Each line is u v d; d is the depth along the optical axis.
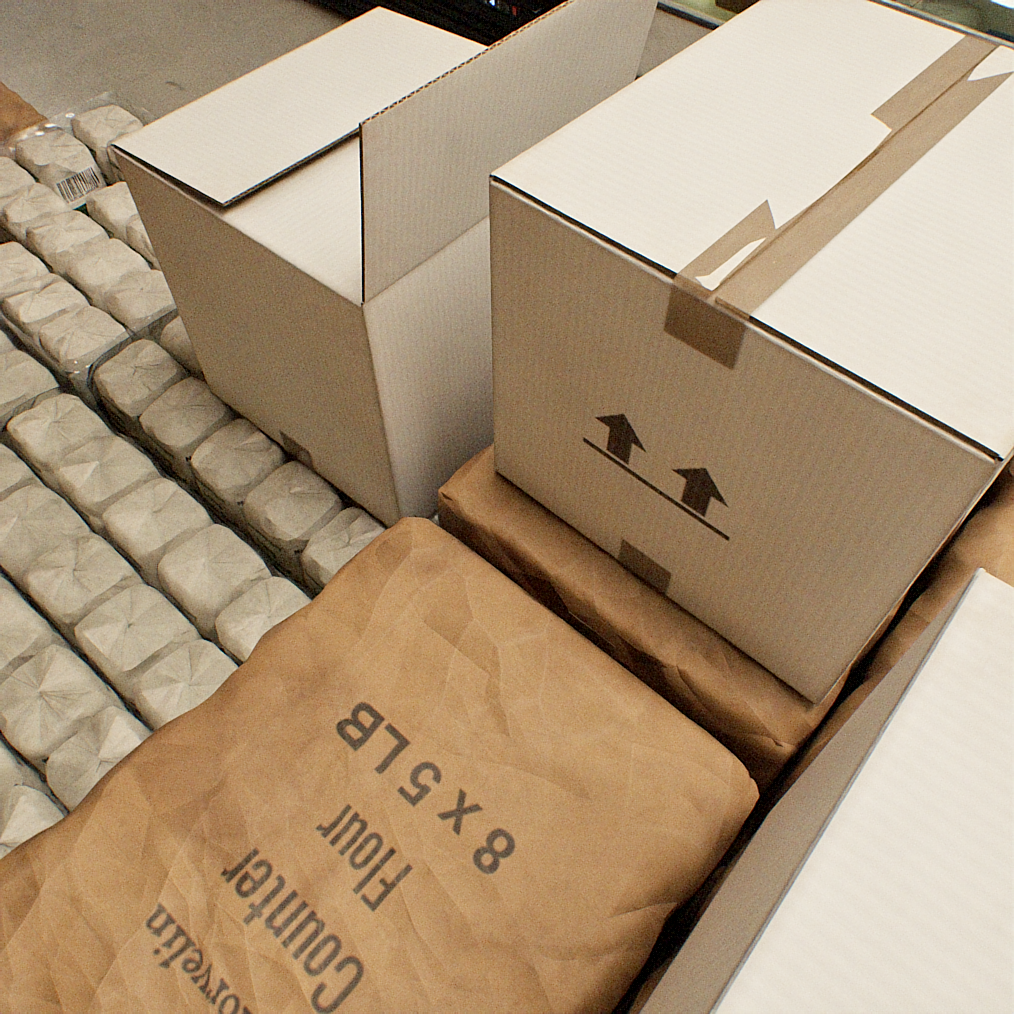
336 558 0.909
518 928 0.565
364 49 0.855
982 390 0.428
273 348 0.815
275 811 0.605
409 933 0.563
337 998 0.538
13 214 1.234
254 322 0.805
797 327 0.453
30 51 3.410
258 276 0.736
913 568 0.487
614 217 0.505
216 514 1.041
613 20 0.666
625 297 0.512
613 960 0.556
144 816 0.603
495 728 0.643
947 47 0.618
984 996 0.252
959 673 0.309
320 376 0.784
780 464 0.508
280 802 0.609
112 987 0.542
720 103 0.574
